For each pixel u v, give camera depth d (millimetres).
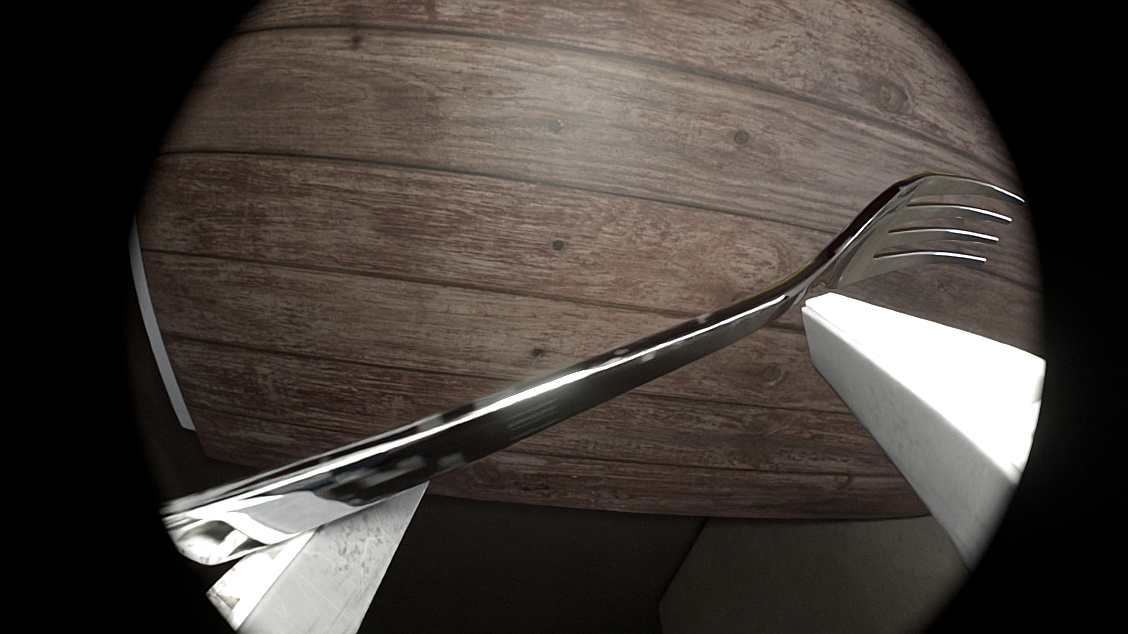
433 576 1991
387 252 387
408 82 316
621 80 322
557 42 307
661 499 571
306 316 417
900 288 419
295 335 428
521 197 366
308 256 385
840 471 559
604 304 420
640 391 476
